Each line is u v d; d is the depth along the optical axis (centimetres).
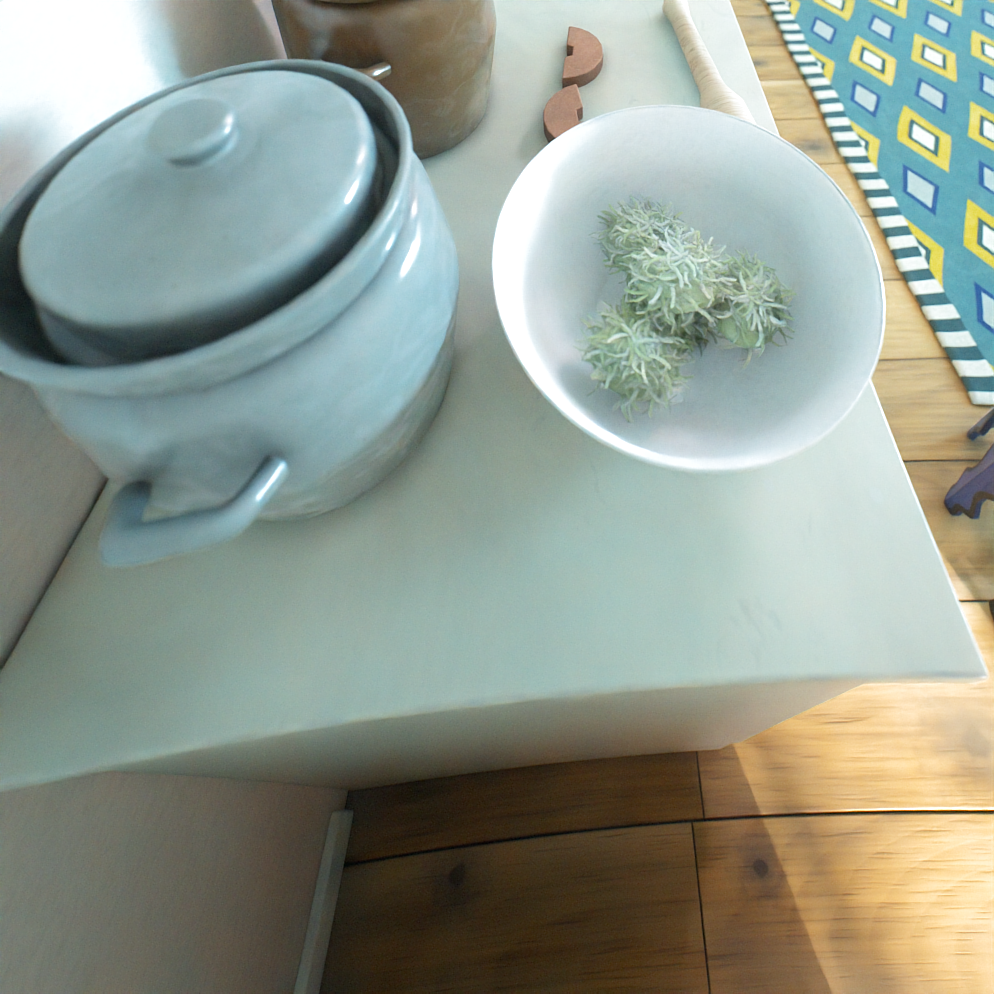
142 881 48.2
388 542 38.5
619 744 74.5
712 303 45.1
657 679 34.4
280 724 33.3
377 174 32.3
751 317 43.7
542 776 87.6
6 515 35.3
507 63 75.1
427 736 52.7
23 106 35.4
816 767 89.1
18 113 35.1
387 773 74.2
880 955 79.8
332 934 79.8
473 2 55.4
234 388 26.9
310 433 29.5
